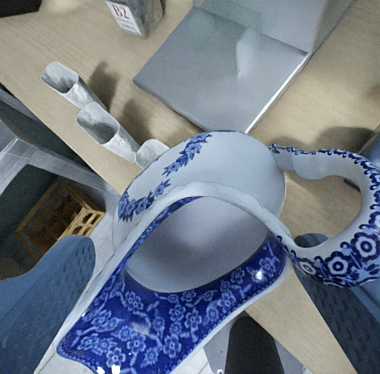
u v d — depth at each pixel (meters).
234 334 0.741
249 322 0.791
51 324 0.066
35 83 0.410
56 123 0.373
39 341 0.062
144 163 0.248
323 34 0.264
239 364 0.537
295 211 0.254
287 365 0.868
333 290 0.067
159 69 0.322
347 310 0.062
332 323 0.069
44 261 0.074
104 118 0.292
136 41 0.377
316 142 0.268
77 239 0.087
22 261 1.086
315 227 0.246
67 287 0.076
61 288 0.072
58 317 0.070
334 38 0.295
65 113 0.374
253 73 0.285
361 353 0.057
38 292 0.062
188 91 0.302
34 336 0.060
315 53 0.296
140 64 0.362
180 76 0.311
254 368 0.505
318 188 0.255
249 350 0.589
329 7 0.222
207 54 0.309
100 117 0.288
